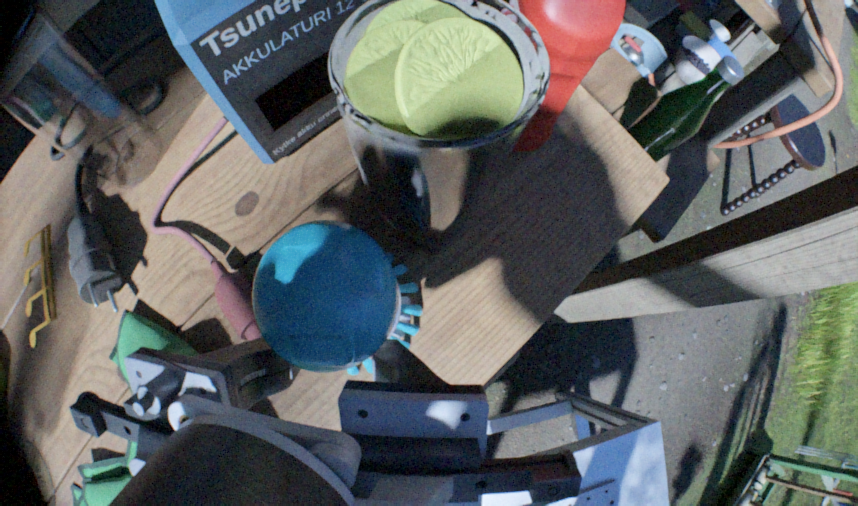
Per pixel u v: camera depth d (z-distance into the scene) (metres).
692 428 1.088
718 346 1.190
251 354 0.118
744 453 1.102
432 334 0.216
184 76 0.209
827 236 0.215
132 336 0.149
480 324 0.224
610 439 0.548
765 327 1.274
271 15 0.118
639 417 0.622
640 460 0.547
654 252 0.510
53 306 0.135
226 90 0.129
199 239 0.190
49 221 0.146
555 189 0.261
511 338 0.227
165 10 0.090
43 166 0.149
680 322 1.172
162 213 0.185
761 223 0.299
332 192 0.221
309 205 0.218
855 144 2.003
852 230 0.193
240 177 0.207
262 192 0.209
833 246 0.215
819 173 1.679
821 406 1.244
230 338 0.182
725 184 1.395
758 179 1.472
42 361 0.120
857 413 1.353
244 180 0.207
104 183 0.174
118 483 0.116
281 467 0.054
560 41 0.147
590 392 1.037
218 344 0.179
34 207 0.140
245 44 0.119
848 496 0.618
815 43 0.377
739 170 1.446
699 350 1.165
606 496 0.508
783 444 1.164
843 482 1.223
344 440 0.072
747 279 0.317
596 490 0.507
